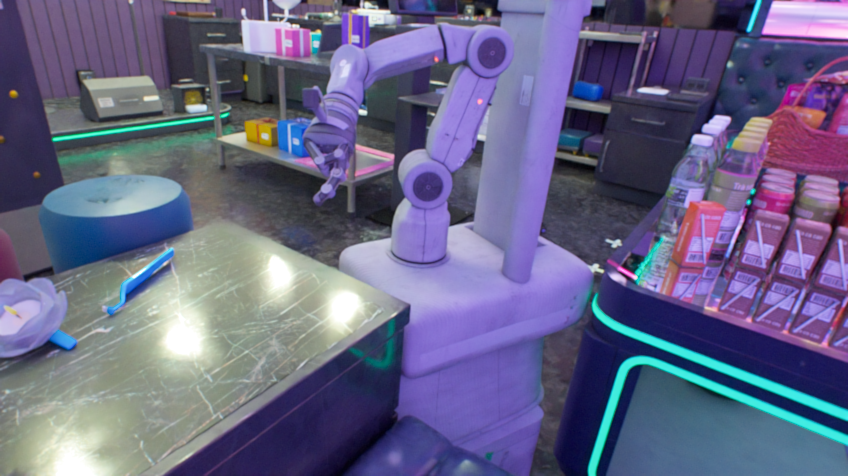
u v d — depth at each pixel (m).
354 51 0.747
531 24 0.823
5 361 0.562
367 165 2.754
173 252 0.792
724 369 0.779
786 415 0.747
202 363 0.576
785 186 1.040
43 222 0.820
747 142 0.900
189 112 4.003
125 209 0.830
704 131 1.065
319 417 0.614
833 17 2.832
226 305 0.686
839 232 0.841
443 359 0.816
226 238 0.875
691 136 2.763
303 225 2.452
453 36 0.751
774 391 0.746
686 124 2.694
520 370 1.049
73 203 0.831
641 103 2.783
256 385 0.548
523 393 1.077
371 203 2.779
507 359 1.009
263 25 2.657
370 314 0.686
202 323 0.645
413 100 2.211
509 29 0.868
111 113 3.604
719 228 0.959
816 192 1.016
